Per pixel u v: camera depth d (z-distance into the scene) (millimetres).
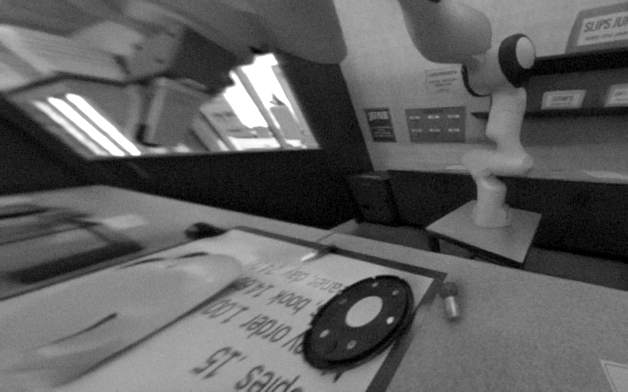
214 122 2389
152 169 728
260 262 245
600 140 1160
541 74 1043
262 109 1980
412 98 1357
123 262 243
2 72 2115
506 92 439
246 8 199
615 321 168
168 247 277
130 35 1819
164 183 758
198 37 167
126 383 123
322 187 1399
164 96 161
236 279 215
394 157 1722
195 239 299
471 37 330
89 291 174
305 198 1295
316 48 240
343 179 1557
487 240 552
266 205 1091
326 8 205
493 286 207
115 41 1929
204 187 859
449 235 580
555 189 1072
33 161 550
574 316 173
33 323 151
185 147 2422
